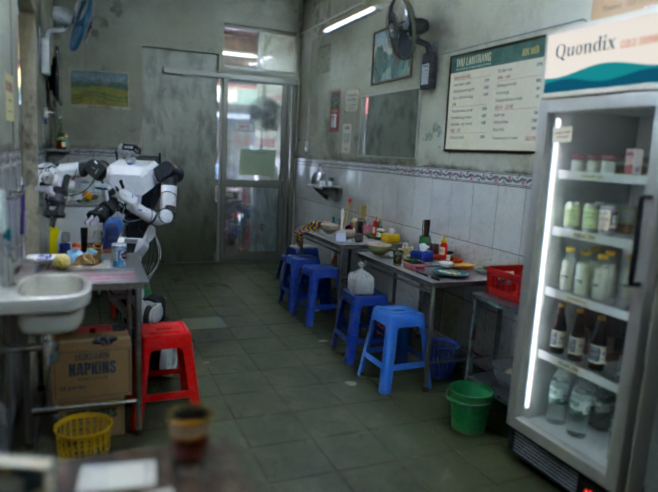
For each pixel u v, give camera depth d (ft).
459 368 12.233
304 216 22.256
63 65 19.275
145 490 3.124
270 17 21.685
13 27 8.877
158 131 20.940
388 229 16.040
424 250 12.539
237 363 11.874
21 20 12.473
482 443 8.990
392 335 10.698
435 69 13.601
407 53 13.196
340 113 18.963
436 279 10.659
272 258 23.315
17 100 9.375
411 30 13.357
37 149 13.015
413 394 10.757
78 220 15.850
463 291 12.853
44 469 2.762
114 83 19.972
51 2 18.068
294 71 22.529
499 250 11.705
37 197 13.176
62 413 8.309
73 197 16.629
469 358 10.528
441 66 13.524
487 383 10.261
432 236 13.990
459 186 12.944
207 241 22.303
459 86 12.812
